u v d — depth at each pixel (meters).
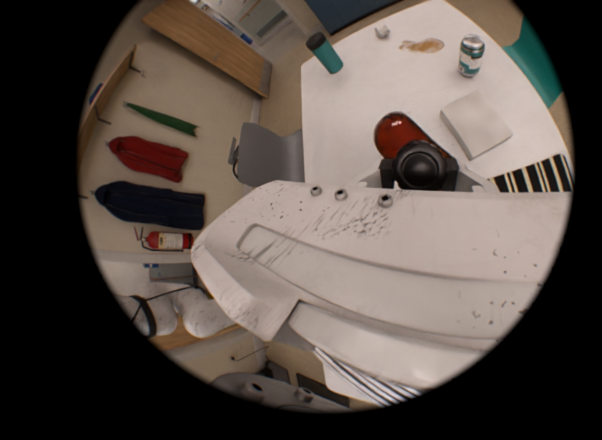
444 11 0.414
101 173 0.635
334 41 1.914
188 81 1.489
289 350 1.094
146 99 1.047
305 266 0.050
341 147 0.527
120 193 0.735
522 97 0.244
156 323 0.145
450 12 0.399
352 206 0.067
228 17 2.671
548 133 0.193
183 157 1.289
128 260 0.656
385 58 0.518
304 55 2.212
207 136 1.630
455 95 0.359
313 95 0.675
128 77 0.863
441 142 0.361
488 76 0.308
